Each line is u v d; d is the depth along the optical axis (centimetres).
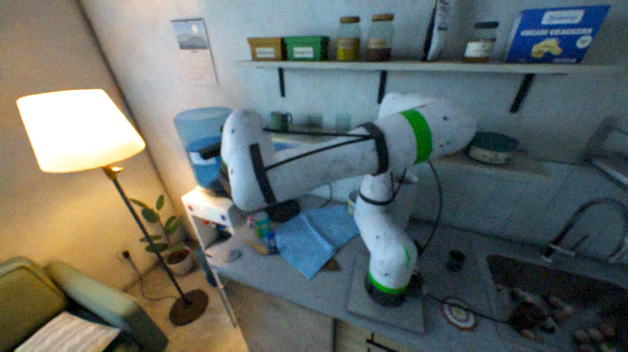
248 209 42.3
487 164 72.1
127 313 102.9
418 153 43.4
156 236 162.0
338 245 96.4
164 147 160.6
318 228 104.9
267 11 90.0
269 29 93.2
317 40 73.7
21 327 101.3
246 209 42.2
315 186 43.6
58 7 116.1
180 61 117.9
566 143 76.3
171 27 109.7
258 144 42.5
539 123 76.3
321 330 83.2
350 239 99.9
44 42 113.7
